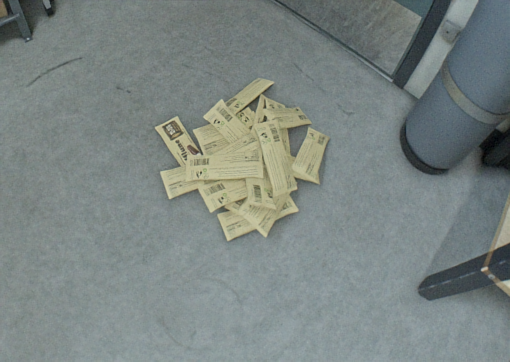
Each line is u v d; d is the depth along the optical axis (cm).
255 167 55.3
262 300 39.4
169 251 49.6
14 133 73.0
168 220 55.0
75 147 70.1
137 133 73.0
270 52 92.4
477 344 18.4
